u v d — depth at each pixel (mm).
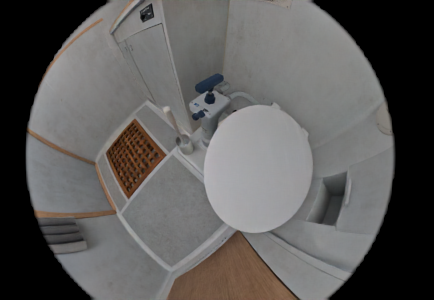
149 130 790
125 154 727
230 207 205
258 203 204
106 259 171
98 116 526
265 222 192
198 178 681
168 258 489
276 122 268
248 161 232
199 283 215
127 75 527
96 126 556
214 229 579
